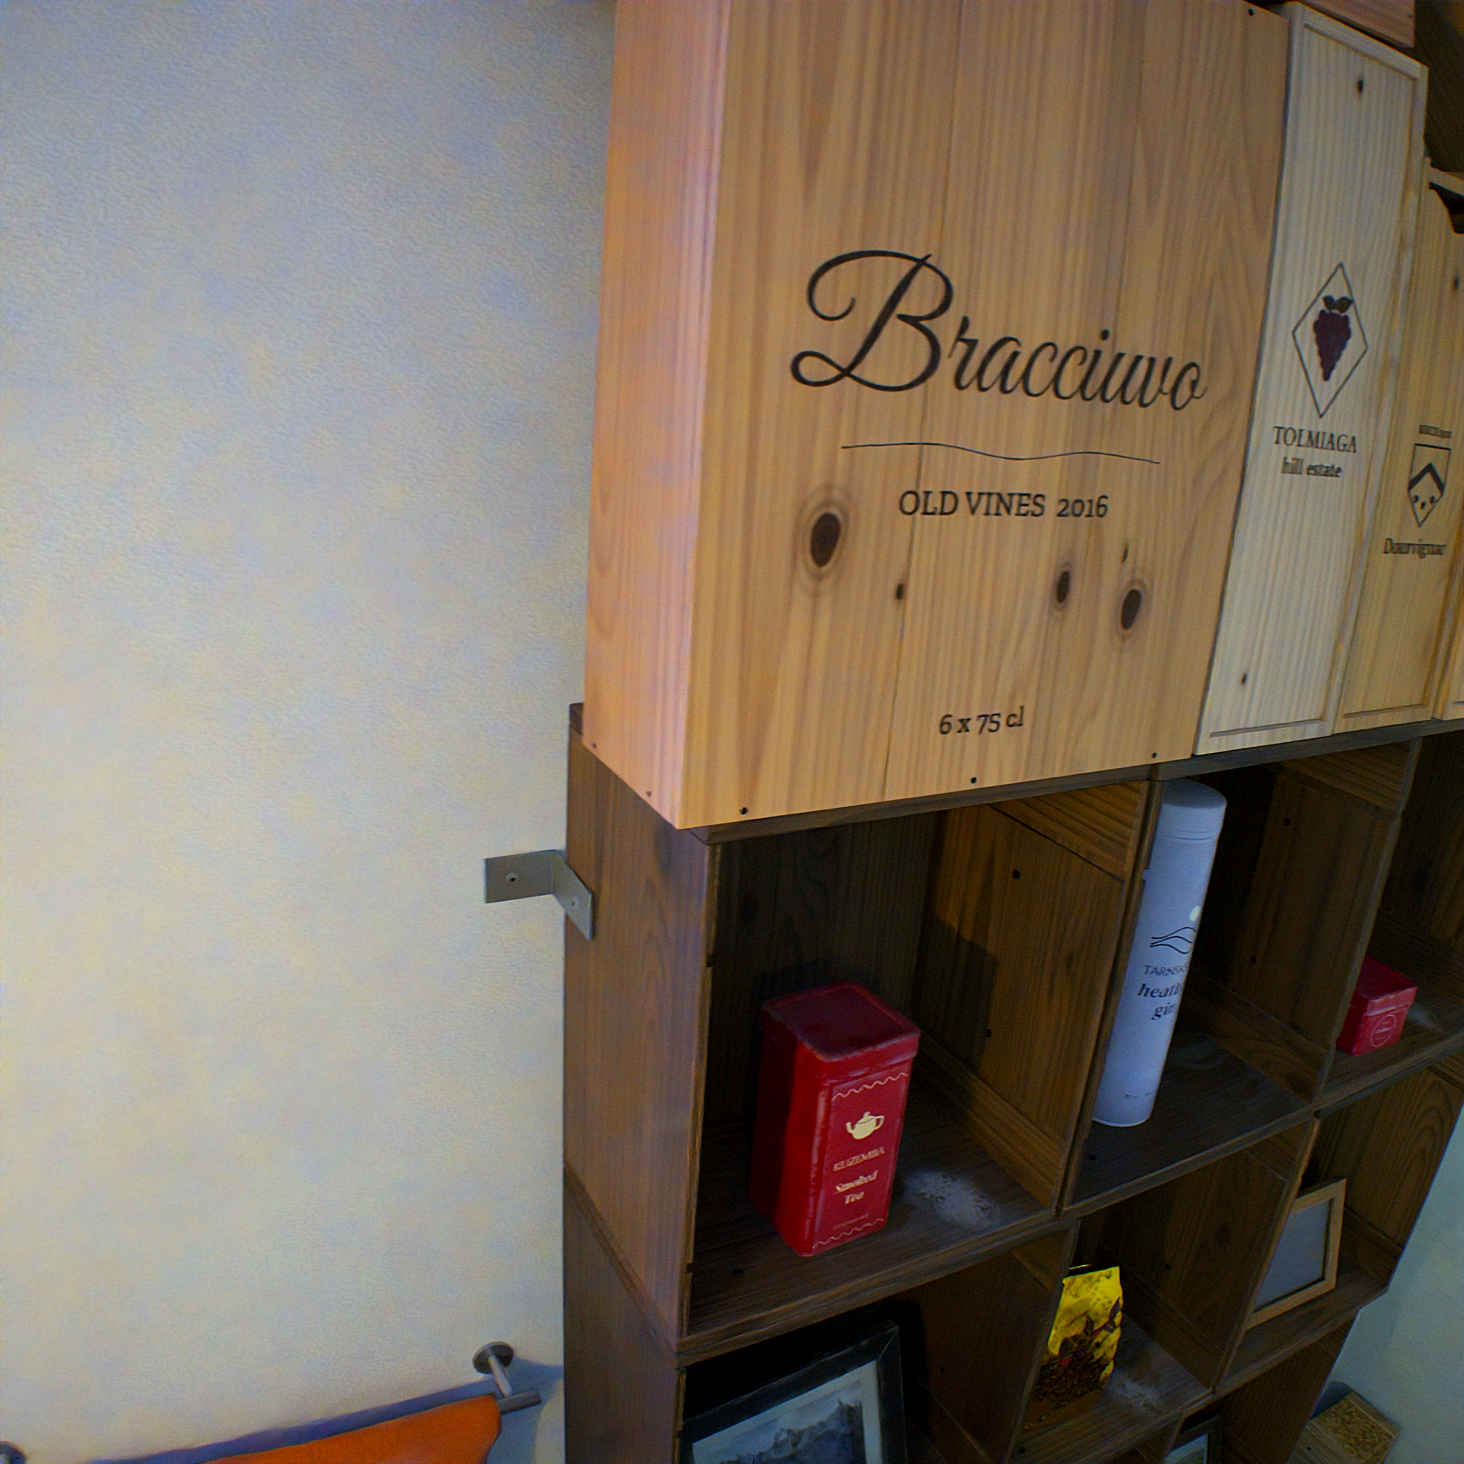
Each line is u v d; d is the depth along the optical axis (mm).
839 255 463
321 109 531
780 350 465
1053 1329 919
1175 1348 1032
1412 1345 1458
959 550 538
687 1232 607
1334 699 714
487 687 674
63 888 596
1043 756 605
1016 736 591
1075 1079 722
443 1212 778
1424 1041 964
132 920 620
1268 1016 906
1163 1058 832
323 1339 767
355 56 529
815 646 519
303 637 616
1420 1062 956
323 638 621
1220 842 940
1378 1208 1129
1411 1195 1092
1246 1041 928
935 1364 926
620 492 540
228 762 618
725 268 444
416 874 691
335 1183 732
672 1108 600
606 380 543
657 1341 660
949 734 570
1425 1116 1077
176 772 607
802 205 449
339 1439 739
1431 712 780
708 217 439
